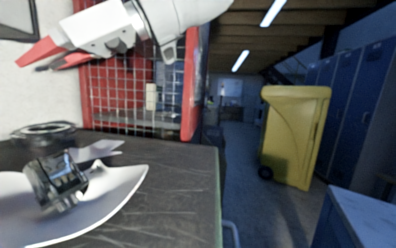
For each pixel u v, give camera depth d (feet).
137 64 2.840
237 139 11.397
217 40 10.021
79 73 1.671
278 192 5.108
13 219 0.438
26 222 0.430
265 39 9.506
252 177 5.967
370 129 4.406
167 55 0.893
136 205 0.577
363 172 4.662
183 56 2.834
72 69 1.640
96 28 0.584
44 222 0.446
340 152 5.316
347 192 0.766
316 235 0.860
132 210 0.552
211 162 1.007
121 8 0.584
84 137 1.312
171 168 0.885
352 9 6.218
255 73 20.279
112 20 0.589
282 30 8.133
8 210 0.471
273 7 5.578
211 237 0.469
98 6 0.564
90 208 0.531
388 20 17.446
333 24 6.709
